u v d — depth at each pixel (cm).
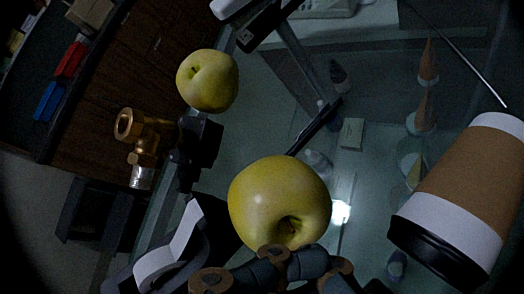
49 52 131.3
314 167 42.8
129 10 132.7
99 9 125.6
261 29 32.9
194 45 175.5
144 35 142.7
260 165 17.8
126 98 138.0
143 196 184.0
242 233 16.3
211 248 19.9
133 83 140.7
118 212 152.2
